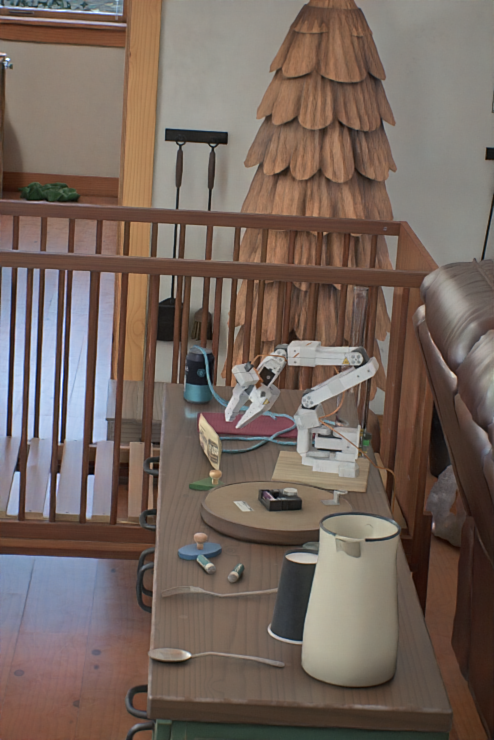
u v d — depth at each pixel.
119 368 4.498
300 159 5.555
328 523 2.626
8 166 10.474
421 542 4.697
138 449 5.137
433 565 5.278
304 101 5.550
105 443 5.170
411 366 4.783
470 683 4.334
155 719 2.737
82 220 9.825
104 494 4.762
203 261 4.443
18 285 8.290
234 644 2.706
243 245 5.778
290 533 3.100
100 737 4.128
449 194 6.122
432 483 5.983
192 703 2.527
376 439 5.903
